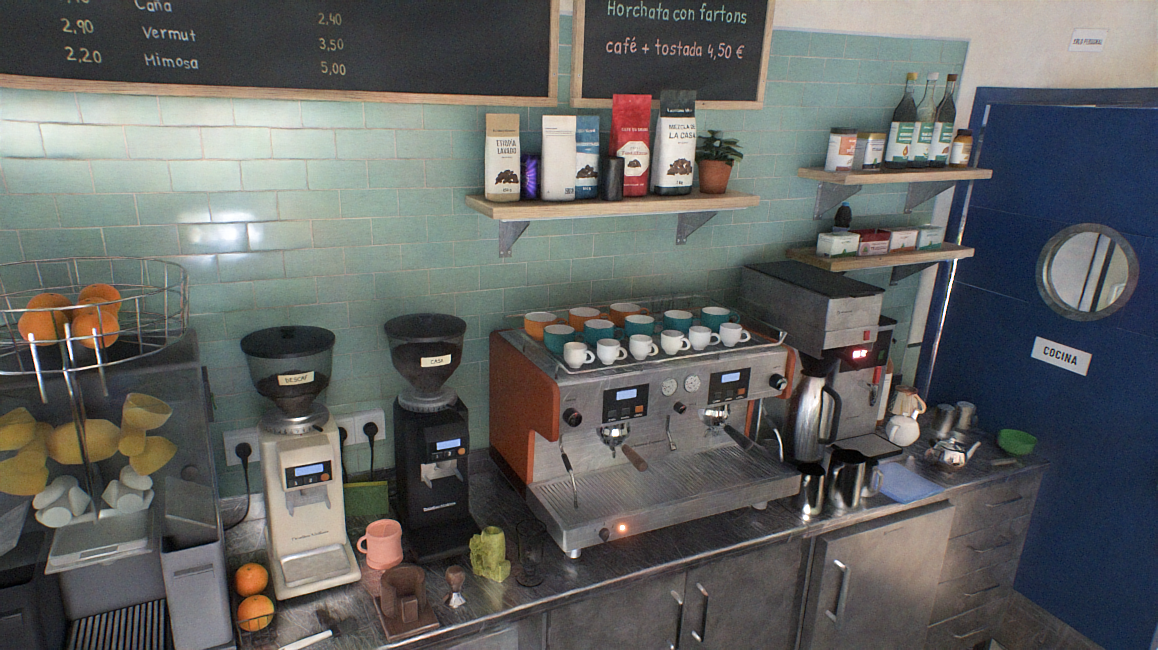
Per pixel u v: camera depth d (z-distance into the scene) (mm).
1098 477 2685
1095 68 3124
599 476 2138
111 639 1655
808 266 2534
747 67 2385
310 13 1809
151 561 1724
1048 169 2723
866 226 2858
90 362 1606
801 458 2481
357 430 2176
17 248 1725
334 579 1861
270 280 1978
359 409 2198
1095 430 2675
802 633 2402
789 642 2413
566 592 1898
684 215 2466
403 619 1745
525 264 2282
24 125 1664
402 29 1908
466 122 2069
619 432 2002
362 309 2107
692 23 2254
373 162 1995
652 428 2220
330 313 2072
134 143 1755
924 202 2951
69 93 1677
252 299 1973
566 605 1904
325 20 1828
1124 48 3157
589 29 2120
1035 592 2948
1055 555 2858
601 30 2137
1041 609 2934
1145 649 2636
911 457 2664
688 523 2207
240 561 1875
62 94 1673
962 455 2532
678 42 2253
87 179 1739
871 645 2521
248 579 1803
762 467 2231
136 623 1677
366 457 2257
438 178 2084
